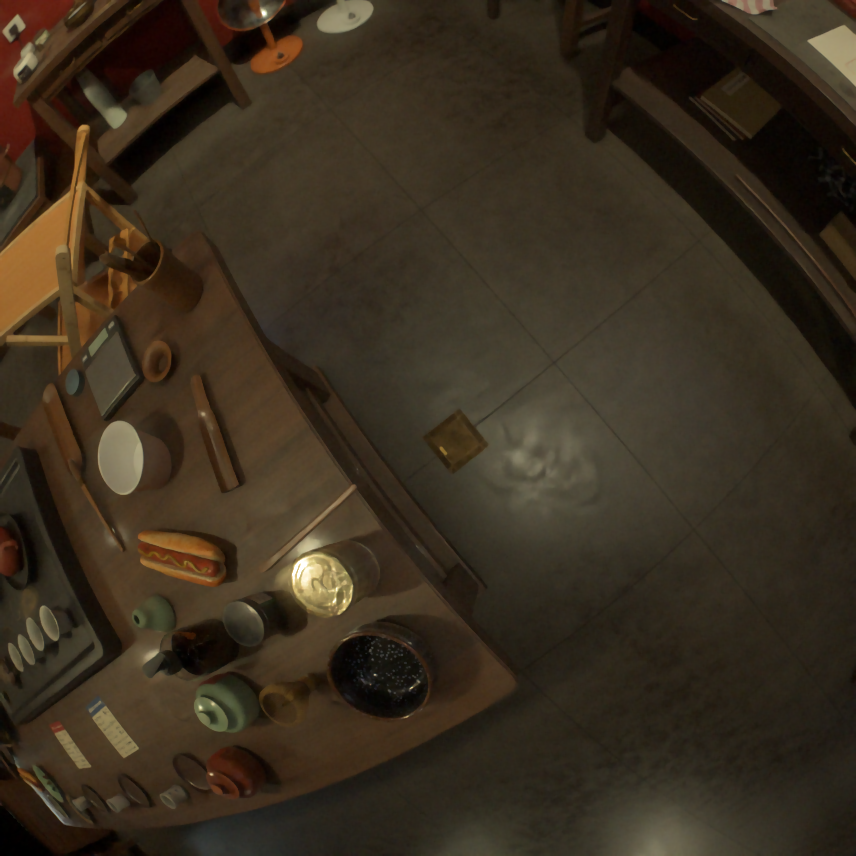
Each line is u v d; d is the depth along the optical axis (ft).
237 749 1.443
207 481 1.873
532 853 2.975
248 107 5.364
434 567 3.364
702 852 2.797
